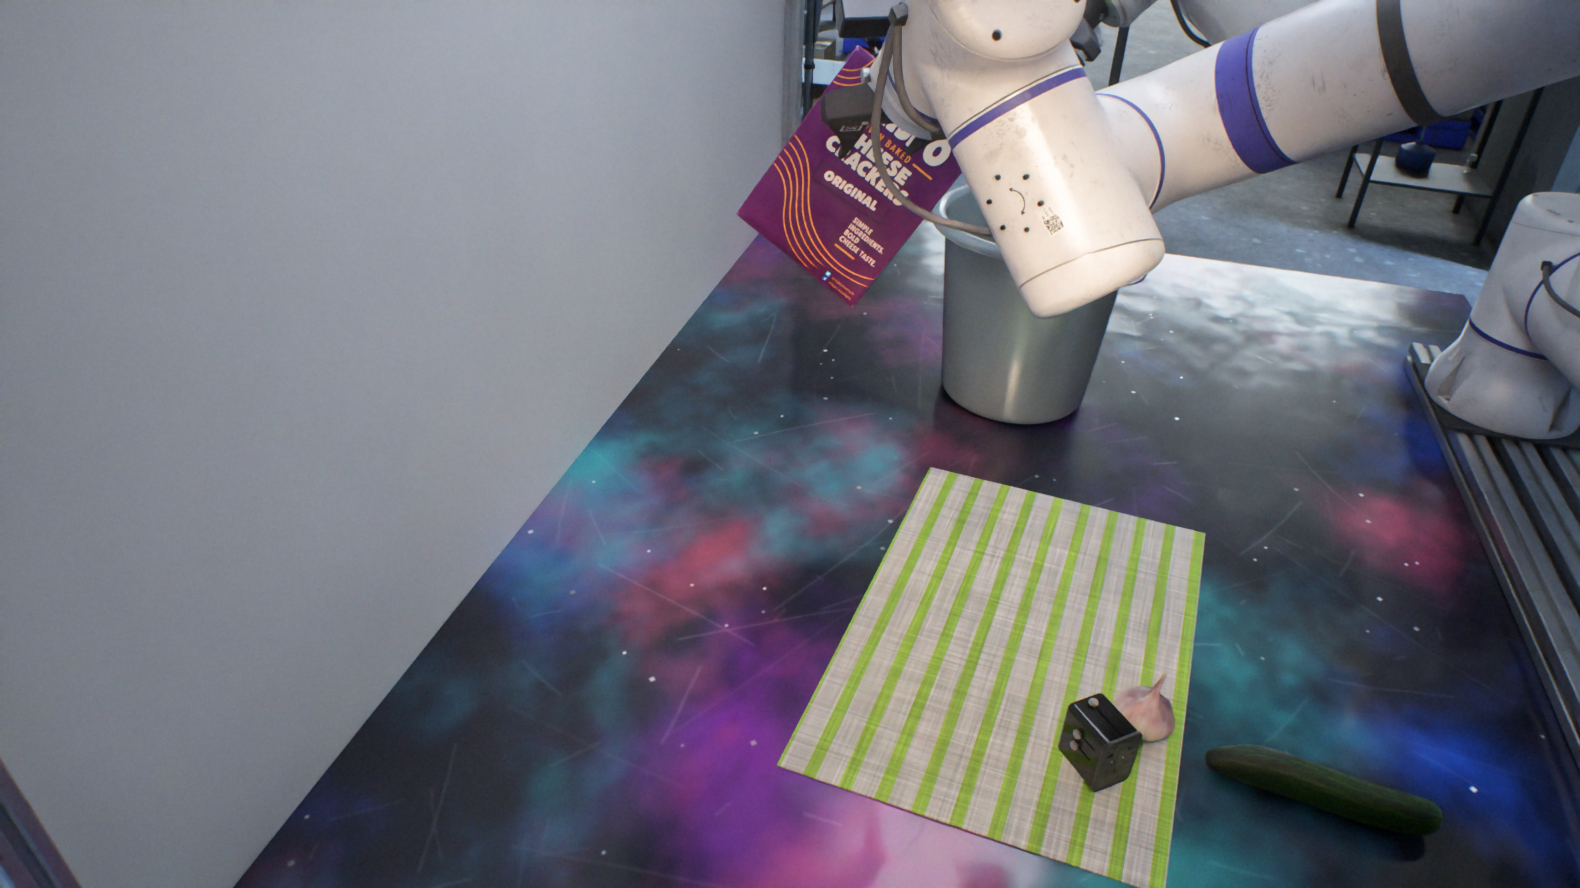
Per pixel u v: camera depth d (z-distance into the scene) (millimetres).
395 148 864
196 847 776
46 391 588
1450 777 947
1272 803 921
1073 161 655
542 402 1221
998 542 1221
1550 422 1342
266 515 791
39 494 595
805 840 880
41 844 367
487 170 1011
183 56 638
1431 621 1126
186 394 692
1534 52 570
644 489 1295
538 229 1134
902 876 853
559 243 1190
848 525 1245
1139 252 664
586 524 1234
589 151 1221
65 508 614
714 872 852
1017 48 618
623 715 991
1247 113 686
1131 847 878
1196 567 1191
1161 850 876
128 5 593
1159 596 1148
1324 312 1774
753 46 1750
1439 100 619
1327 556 1217
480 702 999
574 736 968
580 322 1284
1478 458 1340
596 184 1256
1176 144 718
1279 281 1877
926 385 1527
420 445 984
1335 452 1405
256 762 829
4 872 354
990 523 1251
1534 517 1245
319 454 840
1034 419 1426
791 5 1886
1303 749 973
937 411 1467
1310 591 1164
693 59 1492
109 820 688
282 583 823
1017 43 617
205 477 722
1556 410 1355
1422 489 1337
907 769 943
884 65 708
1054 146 654
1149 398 1513
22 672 604
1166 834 889
